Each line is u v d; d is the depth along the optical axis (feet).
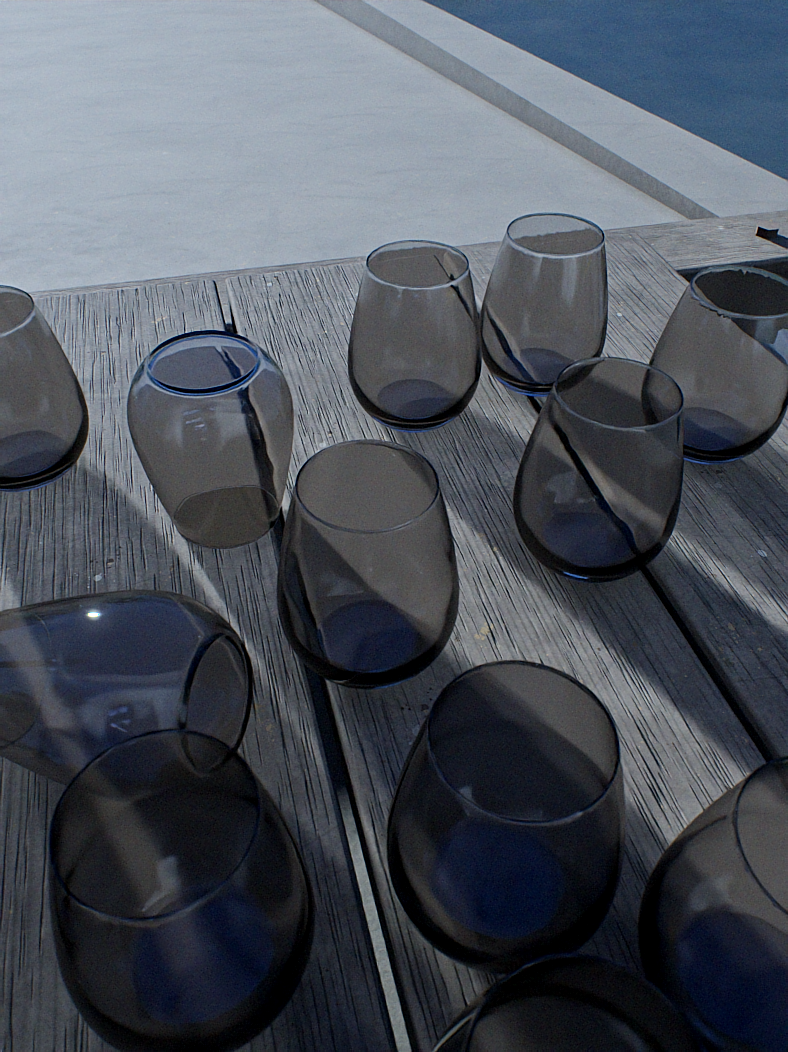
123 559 1.665
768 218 4.197
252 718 1.403
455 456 1.903
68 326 2.296
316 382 2.111
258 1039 1.063
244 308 2.372
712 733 1.388
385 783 1.319
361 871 2.338
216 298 2.413
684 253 3.916
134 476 1.846
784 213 4.240
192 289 2.448
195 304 2.386
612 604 1.589
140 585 1.615
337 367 2.160
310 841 1.250
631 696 1.440
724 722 1.403
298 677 1.463
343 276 2.511
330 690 1.452
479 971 1.122
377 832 1.261
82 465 1.872
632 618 1.564
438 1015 1.084
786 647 1.518
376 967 1.130
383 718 1.405
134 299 2.404
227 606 1.579
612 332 2.292
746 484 1.840
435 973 1.120
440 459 1.895
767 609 1.582
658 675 1.472
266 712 1.412
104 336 2.260
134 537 1.709
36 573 1.636
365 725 1.395
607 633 1.538
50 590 1.605
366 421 1.996
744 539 1.717
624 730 1.391
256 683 1.454
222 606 1.579
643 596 1.604
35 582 1.619
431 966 1.126
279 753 1.356
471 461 1.891
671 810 1.290
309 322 2.319
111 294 2.424
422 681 1.459
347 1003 1.093
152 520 1.746
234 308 2.377
